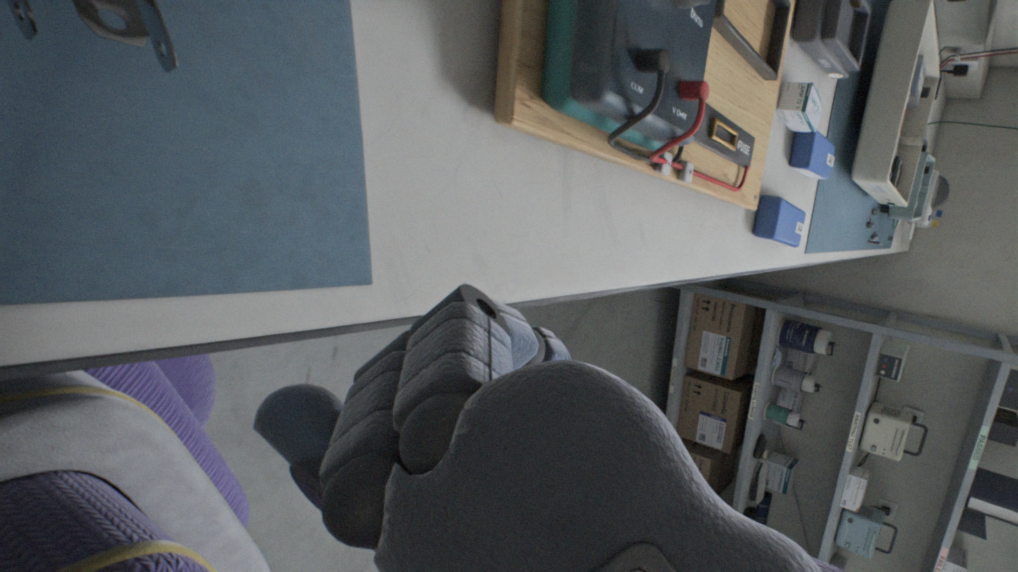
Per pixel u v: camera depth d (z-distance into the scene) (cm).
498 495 8.0
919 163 107.7
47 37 12.1
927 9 65.7
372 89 17.9
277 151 15.9
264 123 15.5
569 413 8.2
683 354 213.9
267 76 15.3
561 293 29.4
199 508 39.4
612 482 8.0
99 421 33.8
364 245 18.8
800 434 237.4
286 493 101.5
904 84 68.2
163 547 28.0
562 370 8.6
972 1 107.3
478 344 10.4
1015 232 180.4
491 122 22.4
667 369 234.2
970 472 164.4
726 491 264.3
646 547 7.9
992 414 157.8
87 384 36.2
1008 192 178.9
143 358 14.8
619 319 189.8
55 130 12.5
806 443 236.8
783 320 198.0
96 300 13.6
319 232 17.4
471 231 23.0
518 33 20.7
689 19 24.9
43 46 12.1
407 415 9.2
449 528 8.1
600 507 7.9
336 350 102.7
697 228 41.8
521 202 25.1
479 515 8.0
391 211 19.6
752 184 45.3
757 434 209.2
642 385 217.6
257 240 16.0
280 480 99.9
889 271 203.7
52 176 12.6
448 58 20.0
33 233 12.6
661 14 22.9
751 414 199.4
